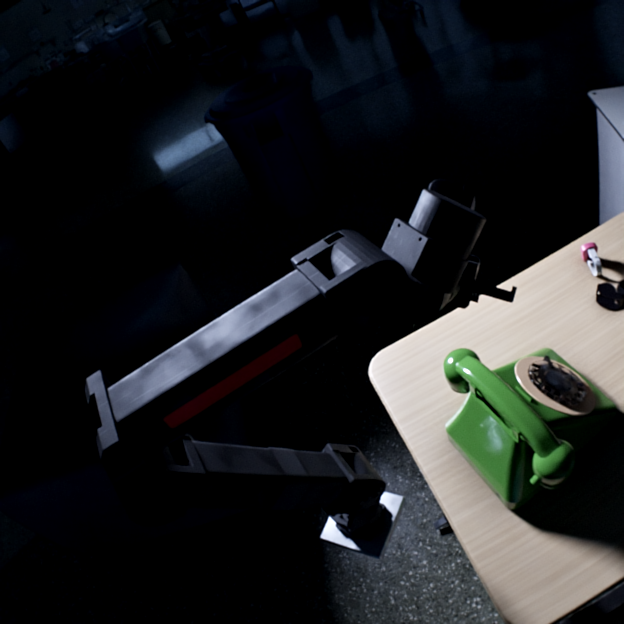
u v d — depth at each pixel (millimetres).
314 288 391
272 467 488
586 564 506
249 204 3132
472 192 484
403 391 789
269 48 5699
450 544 1381
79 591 1662
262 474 469
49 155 5592
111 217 3848
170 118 5085
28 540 1919
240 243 2865
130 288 1588
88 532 1299
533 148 2525
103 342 1571
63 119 5641
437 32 4249
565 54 3191
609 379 660
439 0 5055
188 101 5287
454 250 418
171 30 9038
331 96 3894
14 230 4782
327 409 1892
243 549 1604
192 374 366
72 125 5779
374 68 4039
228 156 3768
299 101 2374
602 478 571
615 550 502
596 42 3192
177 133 4629
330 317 395
